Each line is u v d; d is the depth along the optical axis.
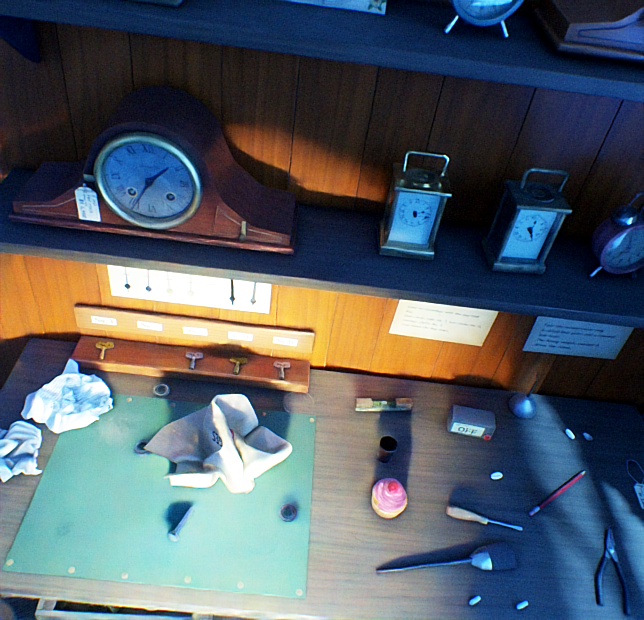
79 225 0.918
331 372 1.329
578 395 1.375
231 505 1.069
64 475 1.073
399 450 1.200
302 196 1.055
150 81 0.929
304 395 1.273
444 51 0.700
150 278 1.191
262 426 1.156
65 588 0.939
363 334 1.273
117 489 1.066
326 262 0.950
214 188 0.876
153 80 0.928
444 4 0.838
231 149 1.000
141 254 0.912
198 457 1.087
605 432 1.296
